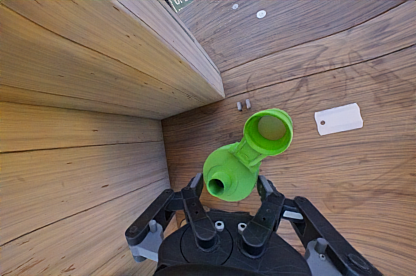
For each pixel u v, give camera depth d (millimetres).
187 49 179
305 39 240
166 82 215
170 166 461
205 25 362
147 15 109
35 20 74
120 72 163
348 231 215
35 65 108
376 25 183
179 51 157
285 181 281
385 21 179
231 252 58
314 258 52
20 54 95
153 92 245
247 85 313
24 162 161
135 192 341
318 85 237
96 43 107
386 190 187
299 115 261
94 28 91
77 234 206
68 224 197
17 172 153
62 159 209
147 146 404
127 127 350
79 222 214
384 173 187
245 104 320
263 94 297
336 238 54
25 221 153
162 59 155
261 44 289
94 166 260
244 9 300
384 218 189
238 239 65
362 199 204
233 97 334
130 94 234
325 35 219
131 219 315
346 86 211
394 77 176
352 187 213
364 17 189
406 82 172
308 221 71
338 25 206
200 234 63
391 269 190
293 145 270
